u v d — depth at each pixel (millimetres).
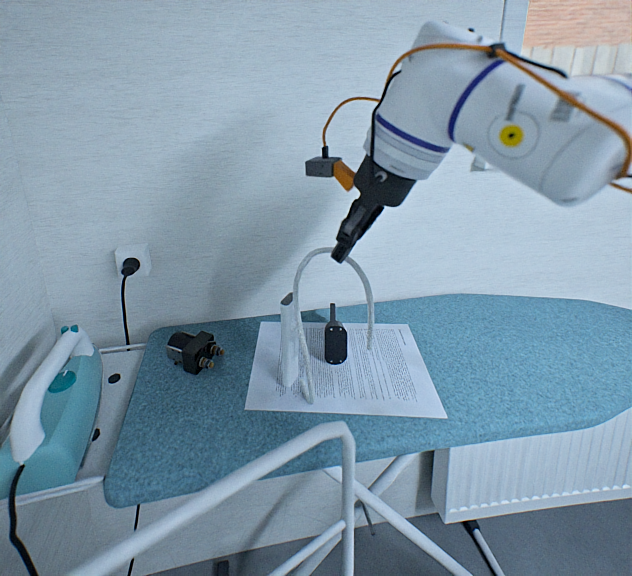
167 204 843
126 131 788
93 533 1053
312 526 1184
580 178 287
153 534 335
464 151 916
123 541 330
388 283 986
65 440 535
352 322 832
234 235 886
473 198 955
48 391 606
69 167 790
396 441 557
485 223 981
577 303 880
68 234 828
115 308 892
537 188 323
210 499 359
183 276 895
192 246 878
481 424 581
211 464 532
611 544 1186
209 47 767
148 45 750
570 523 1230
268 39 780
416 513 1237
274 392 650
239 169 845
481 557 1145
